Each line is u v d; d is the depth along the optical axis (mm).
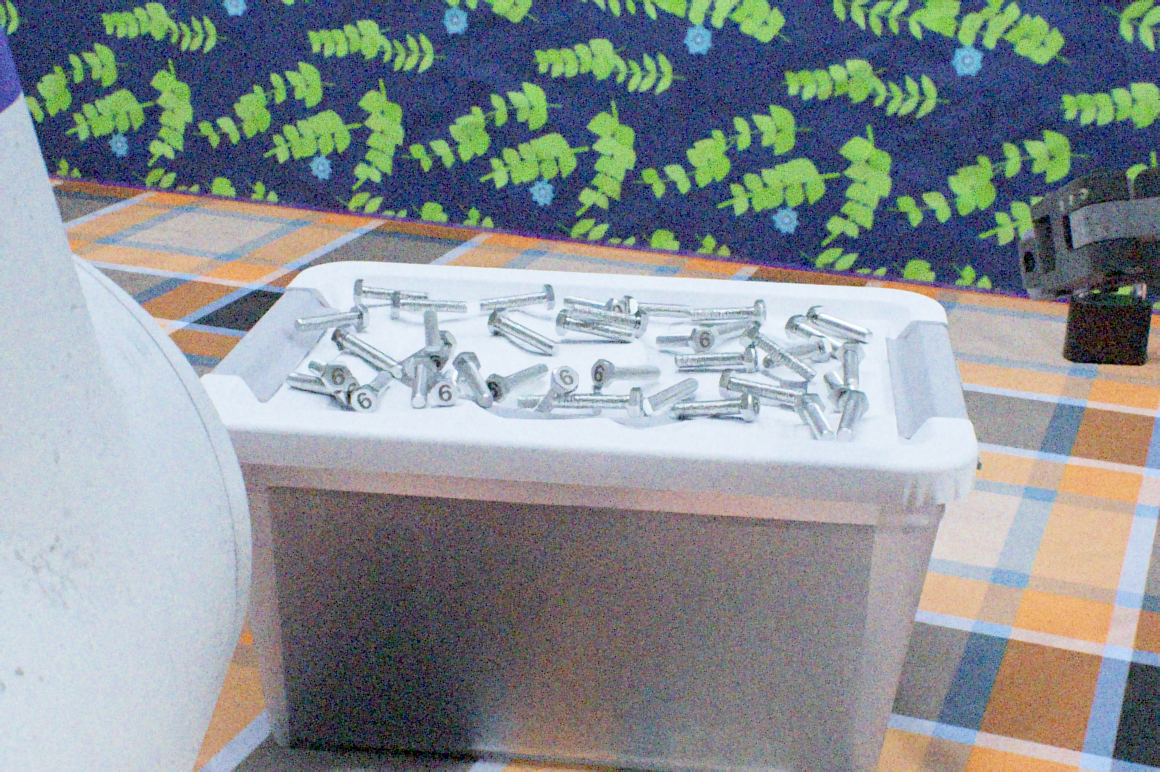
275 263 1280
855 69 1224
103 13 1434
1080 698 718
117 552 294
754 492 585
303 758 666
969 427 607
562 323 711
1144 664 745
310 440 598
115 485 298
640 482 588
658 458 585
